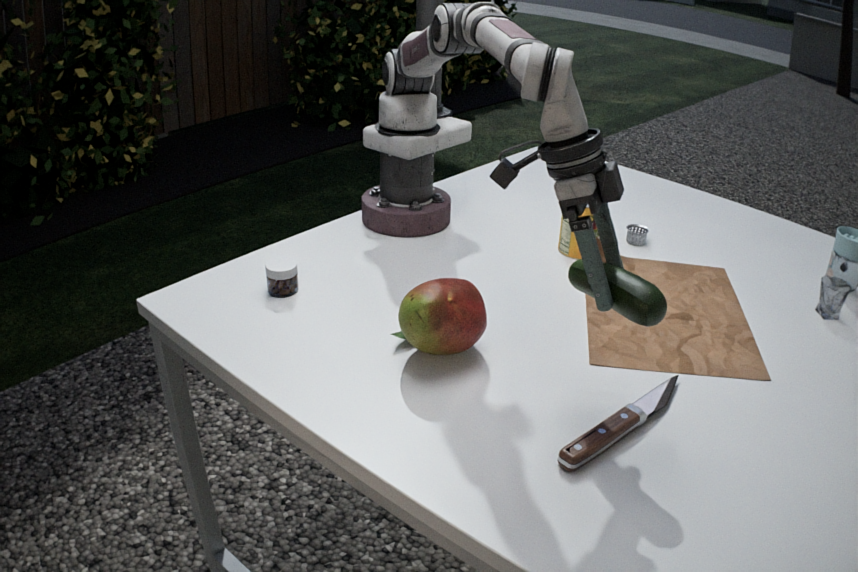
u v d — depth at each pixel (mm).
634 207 1446
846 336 991
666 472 739
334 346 962
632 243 1280
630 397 865
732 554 623
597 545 649
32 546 1532
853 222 3655
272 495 1788
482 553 661
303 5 5171
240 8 4754
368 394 868
